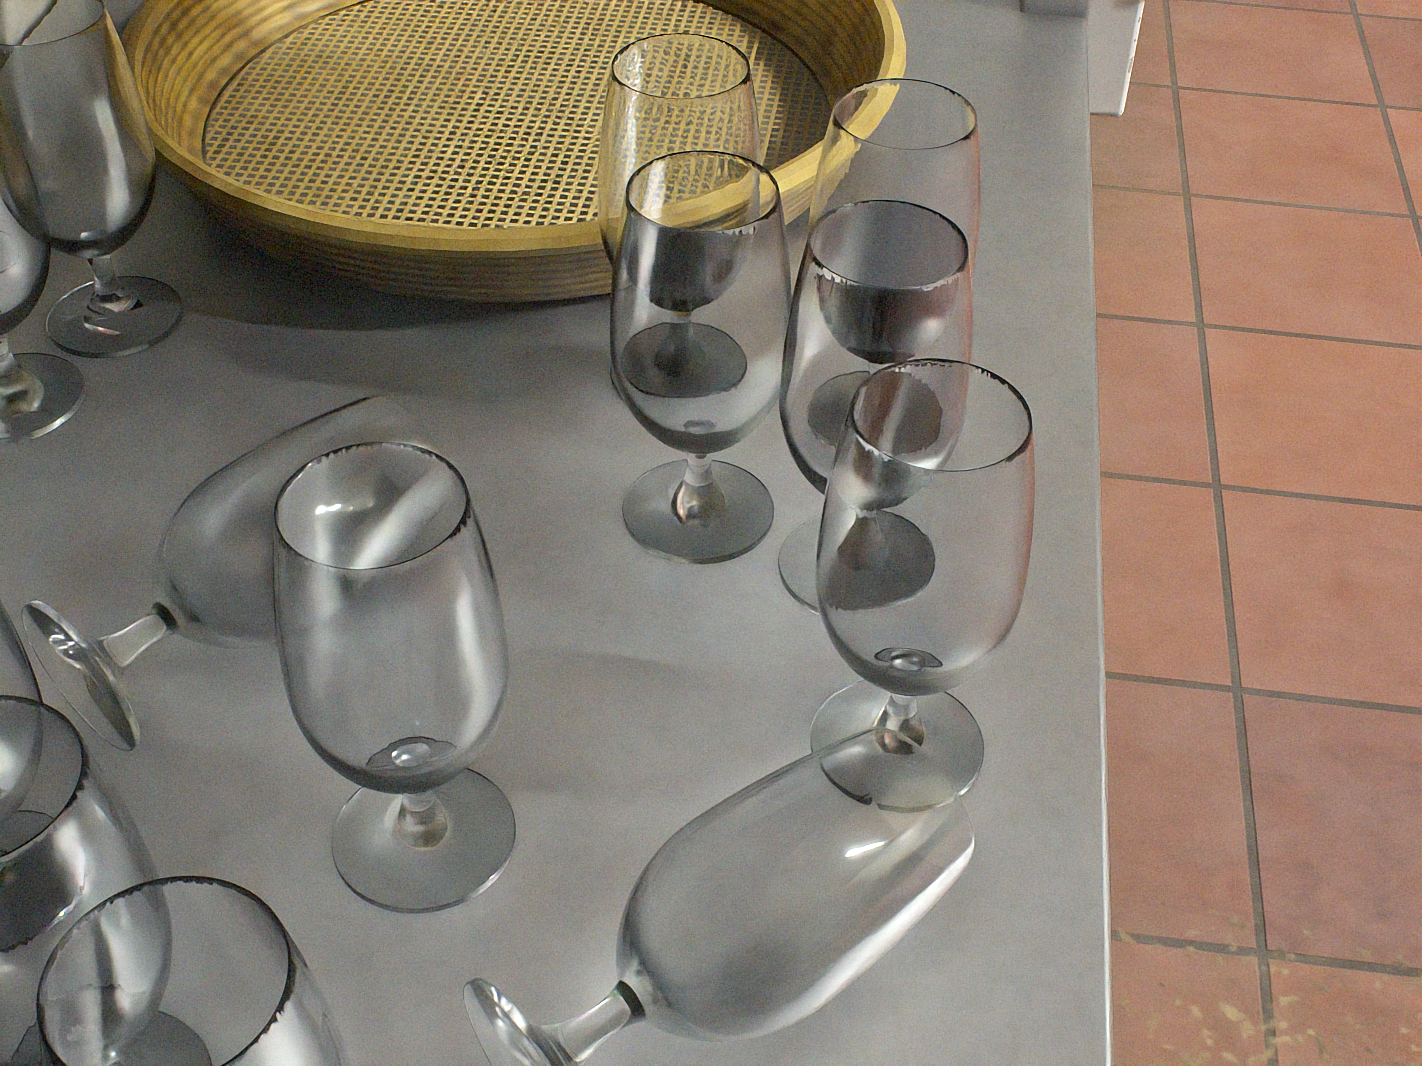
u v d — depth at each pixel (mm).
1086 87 883
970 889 518
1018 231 782
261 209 698
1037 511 643
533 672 581
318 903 511
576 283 720
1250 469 963
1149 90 1281
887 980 495
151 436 669
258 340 715
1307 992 717
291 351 710
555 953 500
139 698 570
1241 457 971
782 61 898
